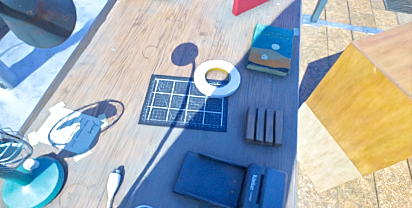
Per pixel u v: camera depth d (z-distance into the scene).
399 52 0.748
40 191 0.494
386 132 0.758
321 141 1.083
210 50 0.763
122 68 0.711
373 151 0.832
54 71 0.872
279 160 0.573
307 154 1.229
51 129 0.597
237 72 0.700
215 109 0.642
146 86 0.678
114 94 0.660
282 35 0.777
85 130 0.598
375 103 0.758
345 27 1.975
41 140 0.580
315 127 1.088
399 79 0.688
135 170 0.549
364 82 0.769
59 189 0.513
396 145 0.741
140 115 0.624
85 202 0.509
